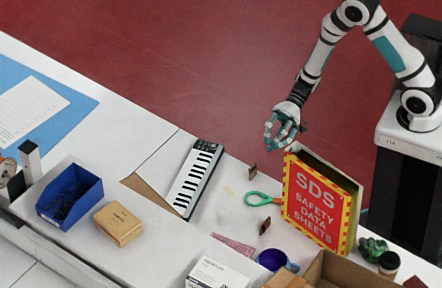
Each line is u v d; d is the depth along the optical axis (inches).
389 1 215.28
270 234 128.95
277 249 124.23
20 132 140.92
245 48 205.75
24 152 113.65
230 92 197.32
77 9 214.29
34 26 210.75
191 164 135.44
